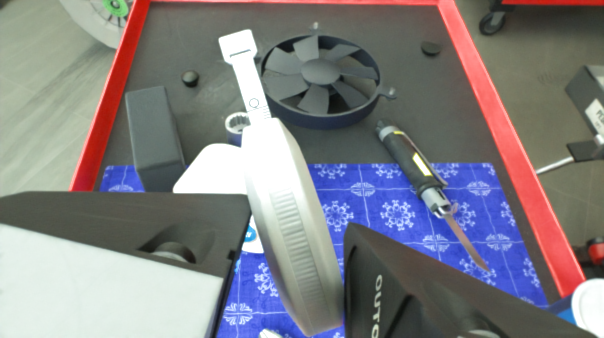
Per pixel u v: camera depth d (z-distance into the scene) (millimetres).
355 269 92
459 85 623
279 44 575
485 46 1998
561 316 268
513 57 1955
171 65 625
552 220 451
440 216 461
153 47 648
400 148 509
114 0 1602
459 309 62
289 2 741
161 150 444
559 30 2103
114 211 60
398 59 654
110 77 554
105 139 534
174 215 66
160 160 436
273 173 81
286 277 78
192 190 384
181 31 676
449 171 523
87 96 1691
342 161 527
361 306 78
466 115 586
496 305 64
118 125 549
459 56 668
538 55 1972
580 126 1699
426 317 51
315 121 499
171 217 65
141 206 66
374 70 555
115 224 54
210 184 360
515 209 494
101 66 1804
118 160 514
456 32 682
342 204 486
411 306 58
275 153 84
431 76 633
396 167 523
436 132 564
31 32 1926
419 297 57
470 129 570
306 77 530
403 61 652
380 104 592
